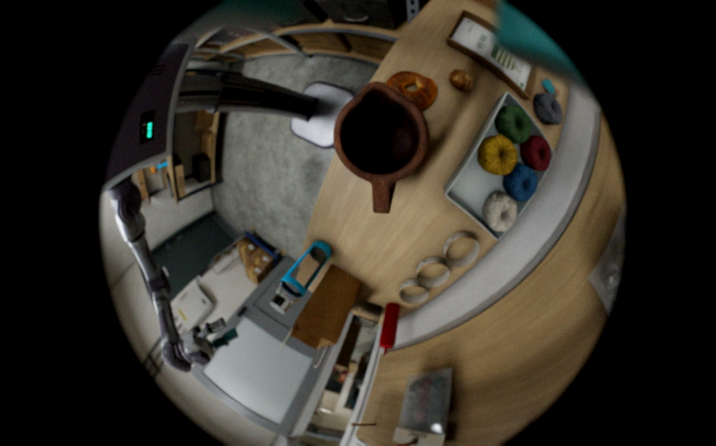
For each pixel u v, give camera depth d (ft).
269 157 4.315
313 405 2.031
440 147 0.885
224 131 4.240
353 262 1.556
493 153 0.634
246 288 5.201
